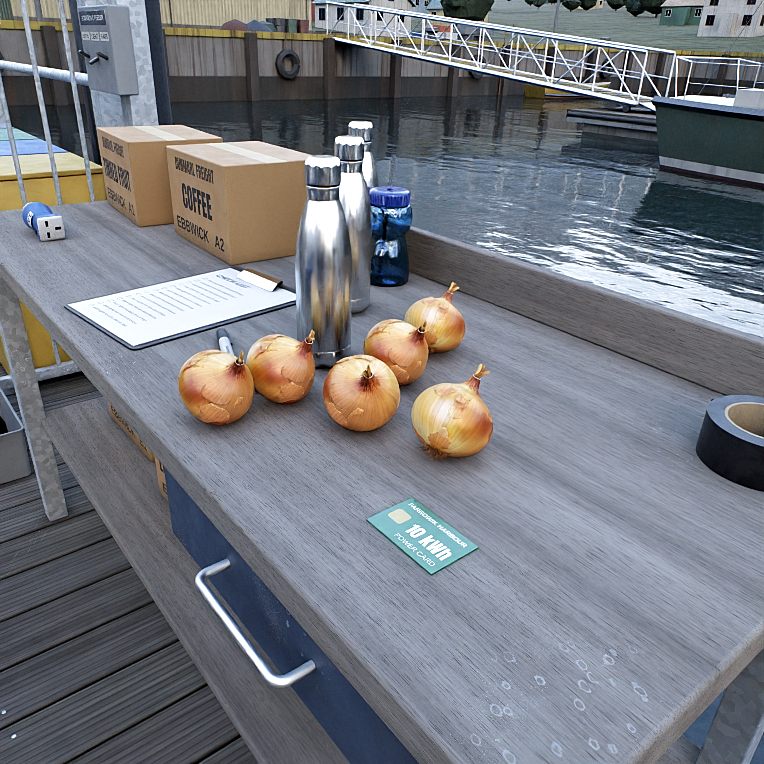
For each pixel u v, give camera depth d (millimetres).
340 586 513
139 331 935
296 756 937
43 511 1909
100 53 1804
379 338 782
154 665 1452
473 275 1108
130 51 1810
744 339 785
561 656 460
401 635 472
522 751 396
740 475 648
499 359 899
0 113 3701
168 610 1169
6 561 1723
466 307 1076
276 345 734
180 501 768
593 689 437
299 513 591
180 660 1465
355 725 540
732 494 637
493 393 809
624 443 714
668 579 531
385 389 687
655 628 485
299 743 954
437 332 859
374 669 446
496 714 418
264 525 575
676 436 731
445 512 598
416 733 418
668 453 699
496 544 562
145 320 973
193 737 1304
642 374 870
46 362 2552
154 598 1208
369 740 526
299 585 513
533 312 1027
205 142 1473
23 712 1341
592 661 457
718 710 886
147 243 1355
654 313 867
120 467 1554
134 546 1314
